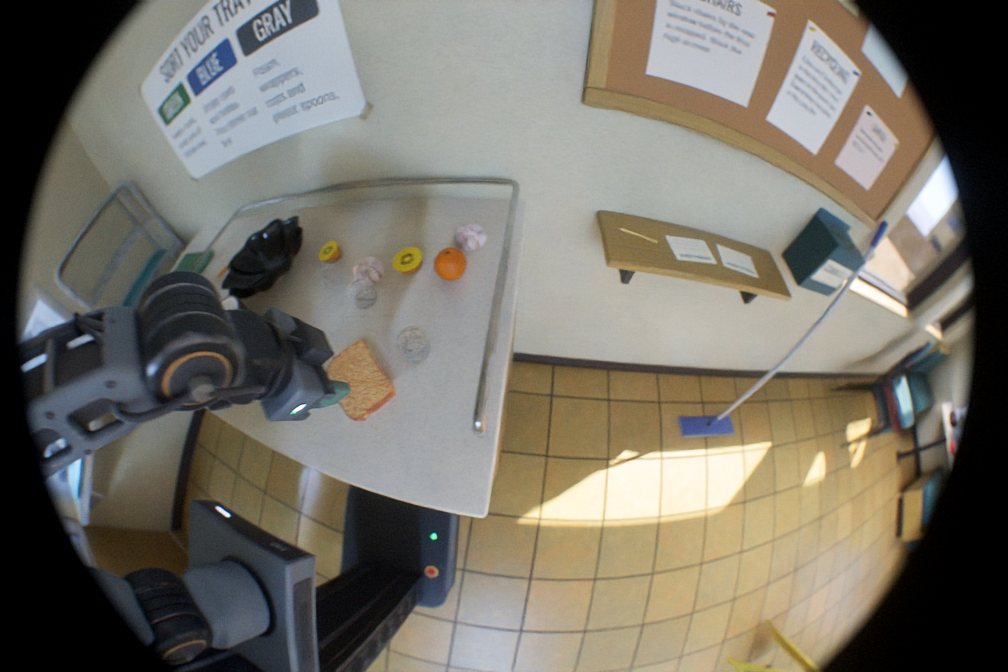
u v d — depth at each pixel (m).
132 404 0.055
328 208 0.617
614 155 0.438
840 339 0.720
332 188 0.553
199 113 0.303
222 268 0.541
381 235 0.535
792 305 0.649
